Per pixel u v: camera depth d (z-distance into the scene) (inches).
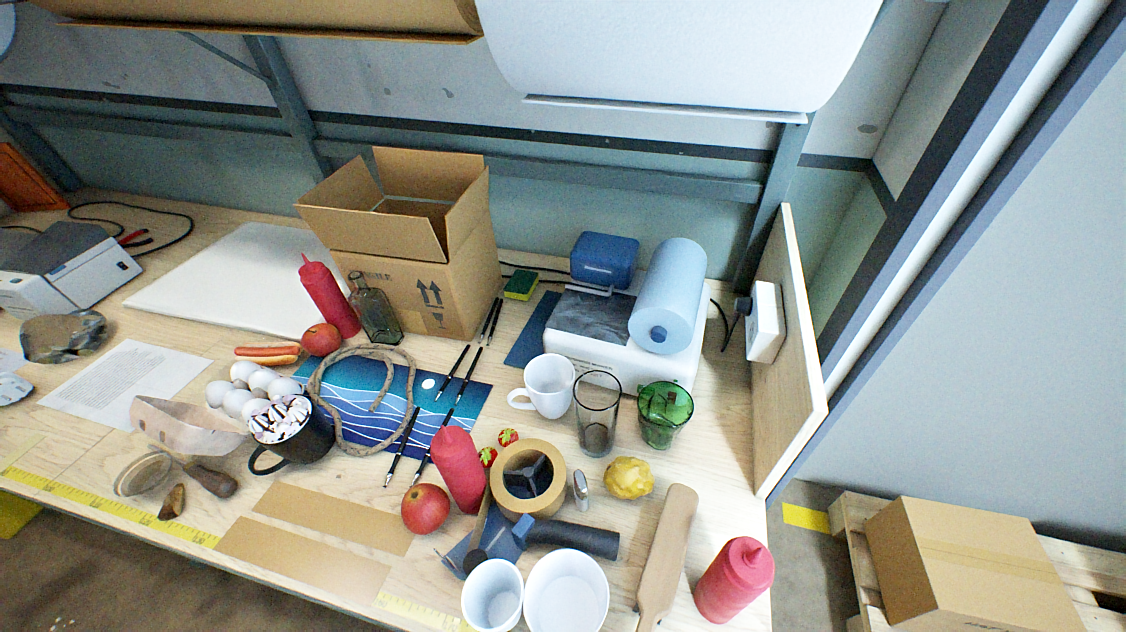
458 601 21.28
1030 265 31.52
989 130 19.25
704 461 26.47
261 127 41.20
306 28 19.52
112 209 50.51
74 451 27.59
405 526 23.89
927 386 42.03
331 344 31.96
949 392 41.84
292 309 36.50
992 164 21.12
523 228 41.43
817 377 19.47
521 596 18.35
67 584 51.58
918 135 23.81
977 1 20.54
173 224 47.84
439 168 32.94
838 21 11.48
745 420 28.54
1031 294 33.00
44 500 25.29
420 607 21.11
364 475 26.13
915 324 37.53
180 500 24.75
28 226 47.98
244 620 48.69
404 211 35.93
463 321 32.48
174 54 38.10
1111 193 27.16
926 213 22.41
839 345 29.99
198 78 39.21
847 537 50.37
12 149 45.70
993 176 21.12
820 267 35.67
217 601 50.08
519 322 35.65
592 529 22.40
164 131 43.15
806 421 18.92
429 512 22.34
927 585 38.50
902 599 41.52
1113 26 16.16
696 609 20.90
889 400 44.67
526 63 15.01
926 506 43.04
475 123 35.17
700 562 22.39
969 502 53.17
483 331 34.51
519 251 43.08
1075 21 17.03
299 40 34.16
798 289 23.95
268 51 33.83
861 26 11.44
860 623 44.77
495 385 30.95
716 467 26.18
